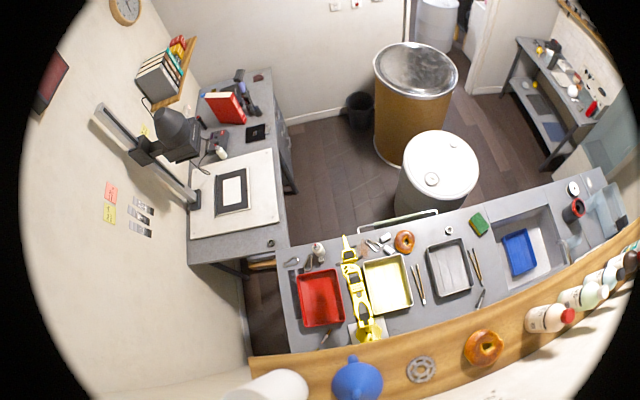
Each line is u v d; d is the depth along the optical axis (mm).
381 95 1830
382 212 2291
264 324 2024
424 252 1242
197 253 1463
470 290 1141
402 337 582
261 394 364
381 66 1740
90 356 539
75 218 676
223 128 1800
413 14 3422
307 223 2323
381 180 2404
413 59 1744
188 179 1670
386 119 1983
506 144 2415
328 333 1135
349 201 2360
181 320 1219
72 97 666
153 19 1267
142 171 1182
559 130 2075
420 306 1147
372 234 1305
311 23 1754
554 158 2290
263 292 2130
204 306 1504
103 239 819
